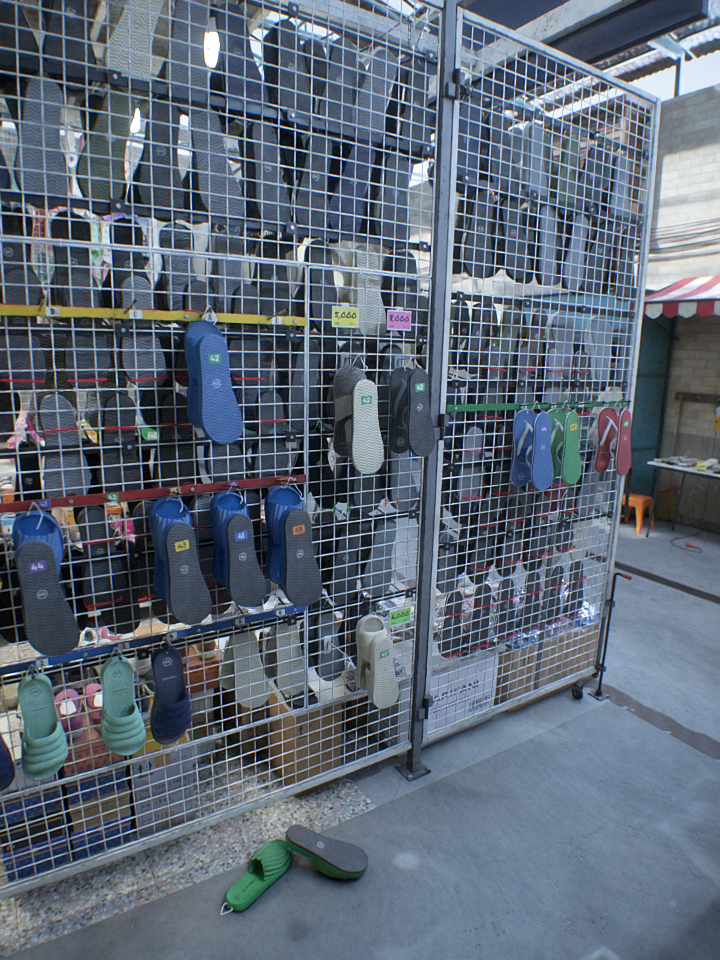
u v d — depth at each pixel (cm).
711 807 218.4
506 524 239.6
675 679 311.2
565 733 264.9
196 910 173.1
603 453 255.7
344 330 200.1
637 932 167.8
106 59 136.3
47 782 179.0
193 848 196.5
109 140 139.2
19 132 129.0
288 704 217.3
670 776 236.2
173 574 151.1
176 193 151.6
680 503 612.7
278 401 178.3
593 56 259.5
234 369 167.2
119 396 154.3
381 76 176.0
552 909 176.2
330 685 232.2
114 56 137.1
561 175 220.8
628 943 164.3
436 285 196.0
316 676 238.5
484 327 228.4
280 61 158.1
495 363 221.3
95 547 158.3
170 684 170.6
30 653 320.4
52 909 170.0
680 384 599.9
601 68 622.8
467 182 195.8
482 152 214.1
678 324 594.8
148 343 155.3
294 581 169.7
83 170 139.0
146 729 193.5
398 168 184.1
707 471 513.2
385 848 199.5
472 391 245.3
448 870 190.8
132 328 151.6
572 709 283.6
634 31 241.2
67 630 139.8
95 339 148.2
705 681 309.1
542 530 254.5
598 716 278.0
